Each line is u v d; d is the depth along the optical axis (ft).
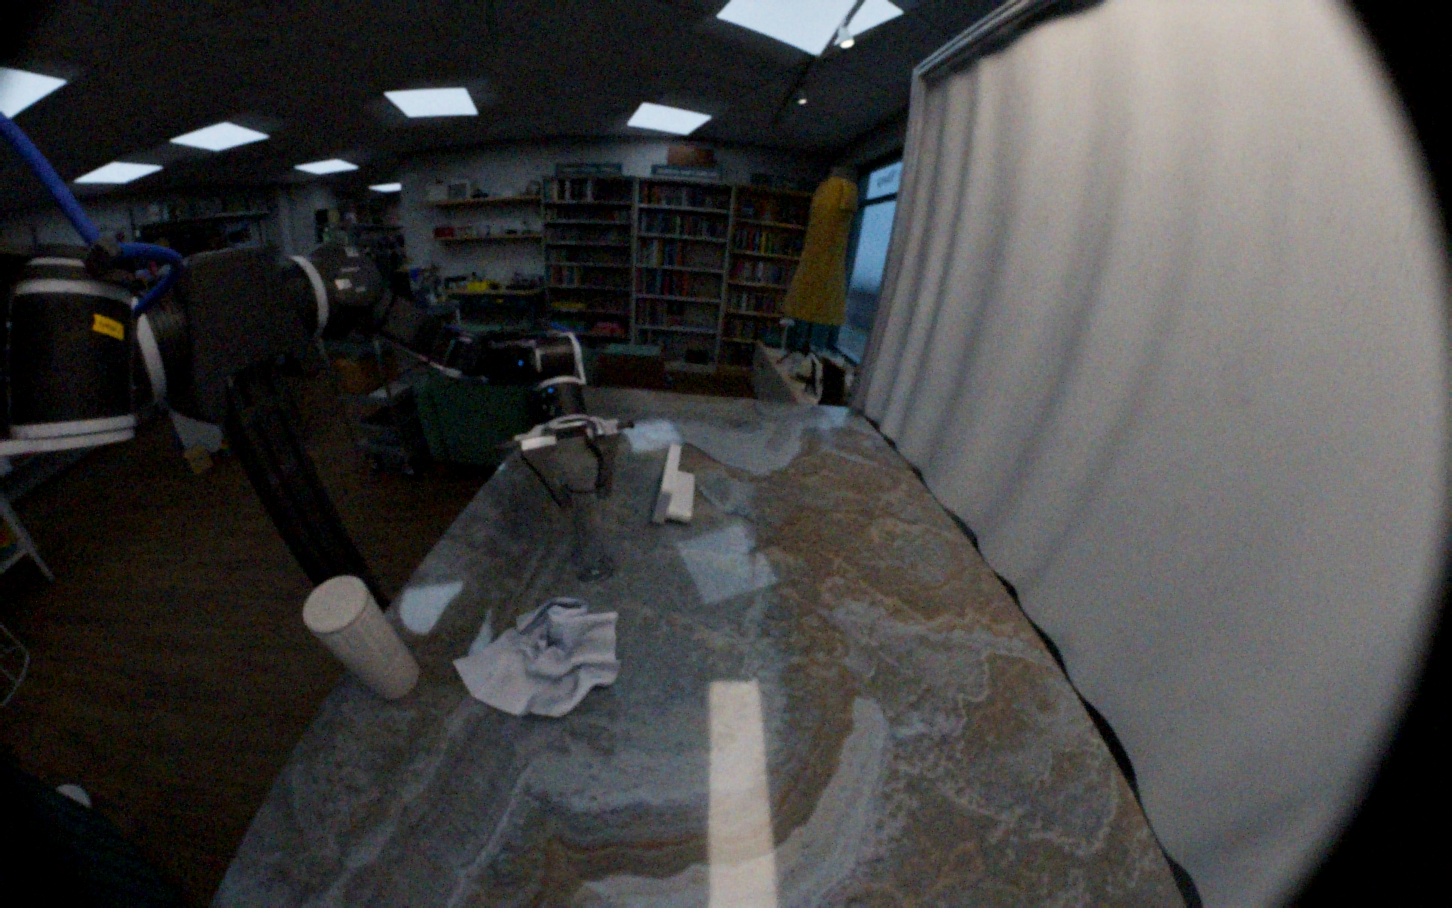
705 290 11.657
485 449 5.331
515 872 0.507
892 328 2.896
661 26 3.958
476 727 0.839
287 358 1.013
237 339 0.674
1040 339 1.426
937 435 2.245
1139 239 0.815
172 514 3.319
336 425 6.967
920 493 2.160
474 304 10.368
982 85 1.512
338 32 2.618
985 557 1.608
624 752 0.852
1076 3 0.701
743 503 1.987
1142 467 0.846
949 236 2.133
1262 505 0.387
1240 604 0.398
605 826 0.657
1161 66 0.480
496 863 0.515
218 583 2.781
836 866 0.560
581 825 0.650
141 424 5.191
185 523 3.306
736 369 12.067
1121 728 0.653
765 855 0.605
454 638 1.096
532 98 6.519
